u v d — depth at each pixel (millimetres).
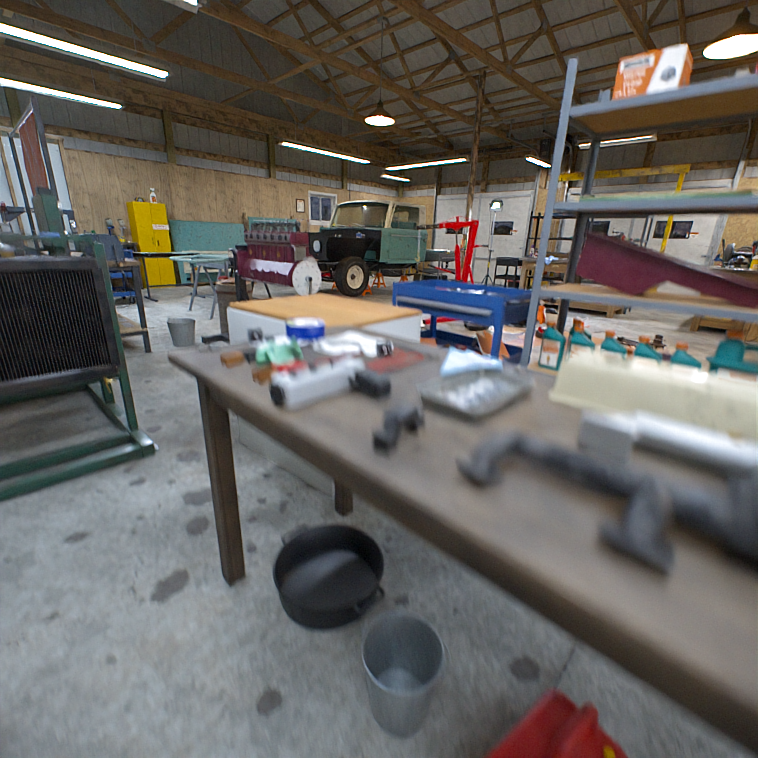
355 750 899
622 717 980
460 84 8961
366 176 12060
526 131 10032
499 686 1040
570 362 824
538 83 8234
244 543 1492
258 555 1438
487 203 10983
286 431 701
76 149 7026
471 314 2125
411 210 8601
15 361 1680
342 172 11299
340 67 6197
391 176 11298
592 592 377
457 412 735
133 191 7792
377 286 9514
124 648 1100
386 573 1381
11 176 5153
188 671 1049
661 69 1462
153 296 7084
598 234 1833
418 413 683
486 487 533
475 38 7557
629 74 1529
